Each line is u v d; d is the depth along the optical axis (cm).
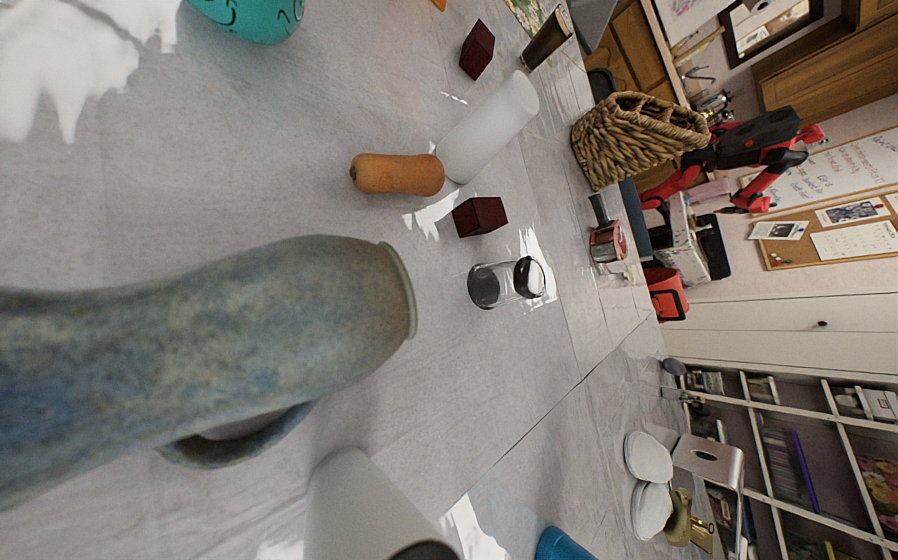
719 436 166.9
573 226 63.8
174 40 21.4
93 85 18.0
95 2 18.9
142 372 10.1
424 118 38.2
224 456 17.0
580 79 93.0
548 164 61.9
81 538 14.3
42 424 9.0
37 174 15.8
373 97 33.1
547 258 52.4
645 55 193.1
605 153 68.0
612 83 107.7
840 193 190.0
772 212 215.6
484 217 34.4
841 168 195.3
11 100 15.8
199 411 11.3
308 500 18.7
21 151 15.6
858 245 172.6
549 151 63.7
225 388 11.4
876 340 137.4
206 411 11.5
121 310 10.7
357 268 14.7
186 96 21.1
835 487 143.0
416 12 42.0
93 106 17.8
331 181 27.4
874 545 128.5
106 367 9.7
